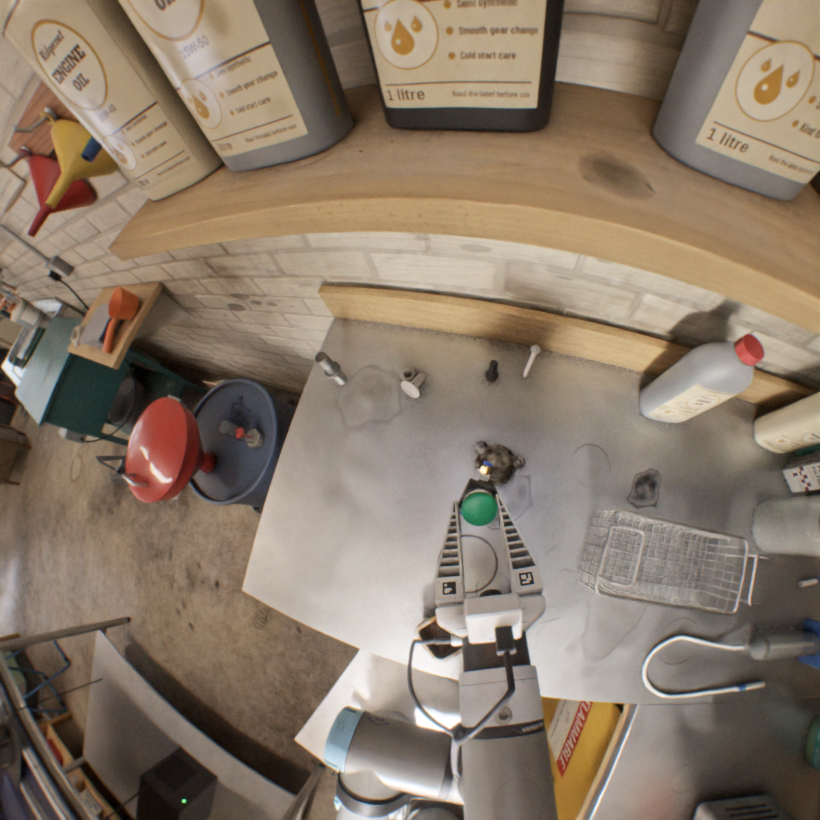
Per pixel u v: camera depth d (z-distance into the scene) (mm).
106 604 1287
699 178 100
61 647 1173
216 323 908
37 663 1117
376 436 520
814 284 71
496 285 458
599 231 98
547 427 483
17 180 270
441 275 468
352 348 589
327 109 122
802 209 87
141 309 647
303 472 516
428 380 542
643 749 259
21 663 1043
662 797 210
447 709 432
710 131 79
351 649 1113
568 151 113
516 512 445
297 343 911
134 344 1674
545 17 66
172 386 1509
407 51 91
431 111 120
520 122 116
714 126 76
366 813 125
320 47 94
